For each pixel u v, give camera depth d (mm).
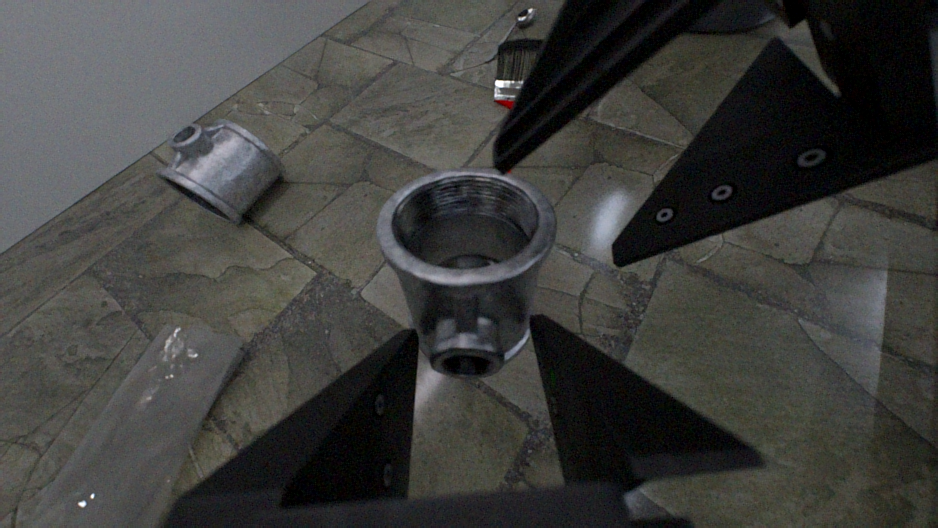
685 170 116
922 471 176
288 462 55
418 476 198
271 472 52
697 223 103
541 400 212
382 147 354
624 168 304
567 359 85
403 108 385
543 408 210
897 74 63
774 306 227
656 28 59
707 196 105
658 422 53
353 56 457
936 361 201
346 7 513
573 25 89
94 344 267
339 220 308
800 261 242
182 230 322
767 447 188
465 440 205
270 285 279
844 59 74
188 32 372
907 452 181
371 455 81
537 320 129
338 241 295
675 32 59
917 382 196
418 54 443
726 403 201
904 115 68
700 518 175
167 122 393
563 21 88
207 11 377
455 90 393
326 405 75
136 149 381
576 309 241
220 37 398
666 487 183
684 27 58
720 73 359
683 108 337
